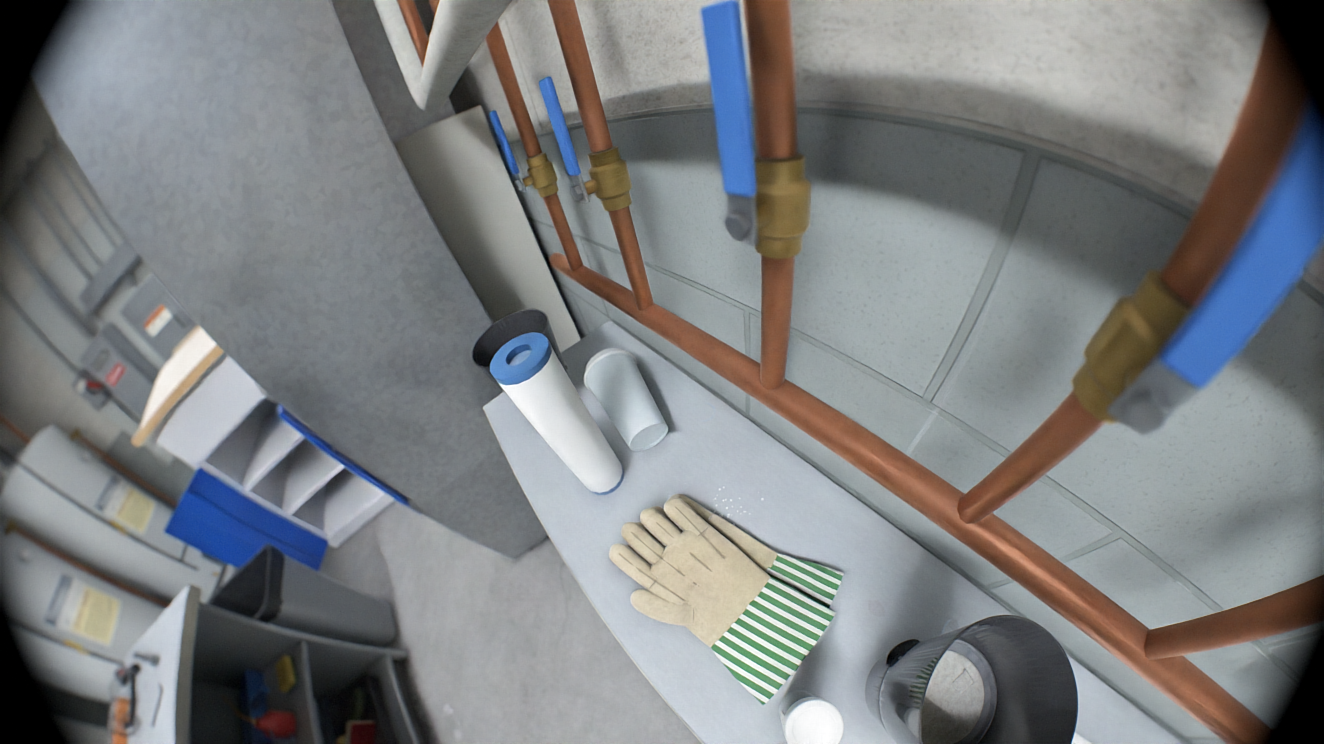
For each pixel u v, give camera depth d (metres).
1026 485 0.123
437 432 0.681
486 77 0.470
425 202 0.560
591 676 0.837
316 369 0.442
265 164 0.255
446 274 0.548
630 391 0.475
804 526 0.368
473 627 0.974
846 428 0.239
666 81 0.233
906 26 0.097
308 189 0.320
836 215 0.207
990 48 0.076
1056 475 0.151
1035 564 0.132
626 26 0.214
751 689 0.241
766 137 0.143
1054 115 0.073
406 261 0.486
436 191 0.564
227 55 0.136
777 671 0.245
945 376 0.204
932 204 0.150
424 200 0.557
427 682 0.819
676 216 0.348
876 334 0.238
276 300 0.350
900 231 0.176
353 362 0.490
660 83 0.239
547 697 0.794
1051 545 0.168
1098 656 0.132
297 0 0.160
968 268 0.152
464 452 0.756
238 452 0.921
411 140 0.478
